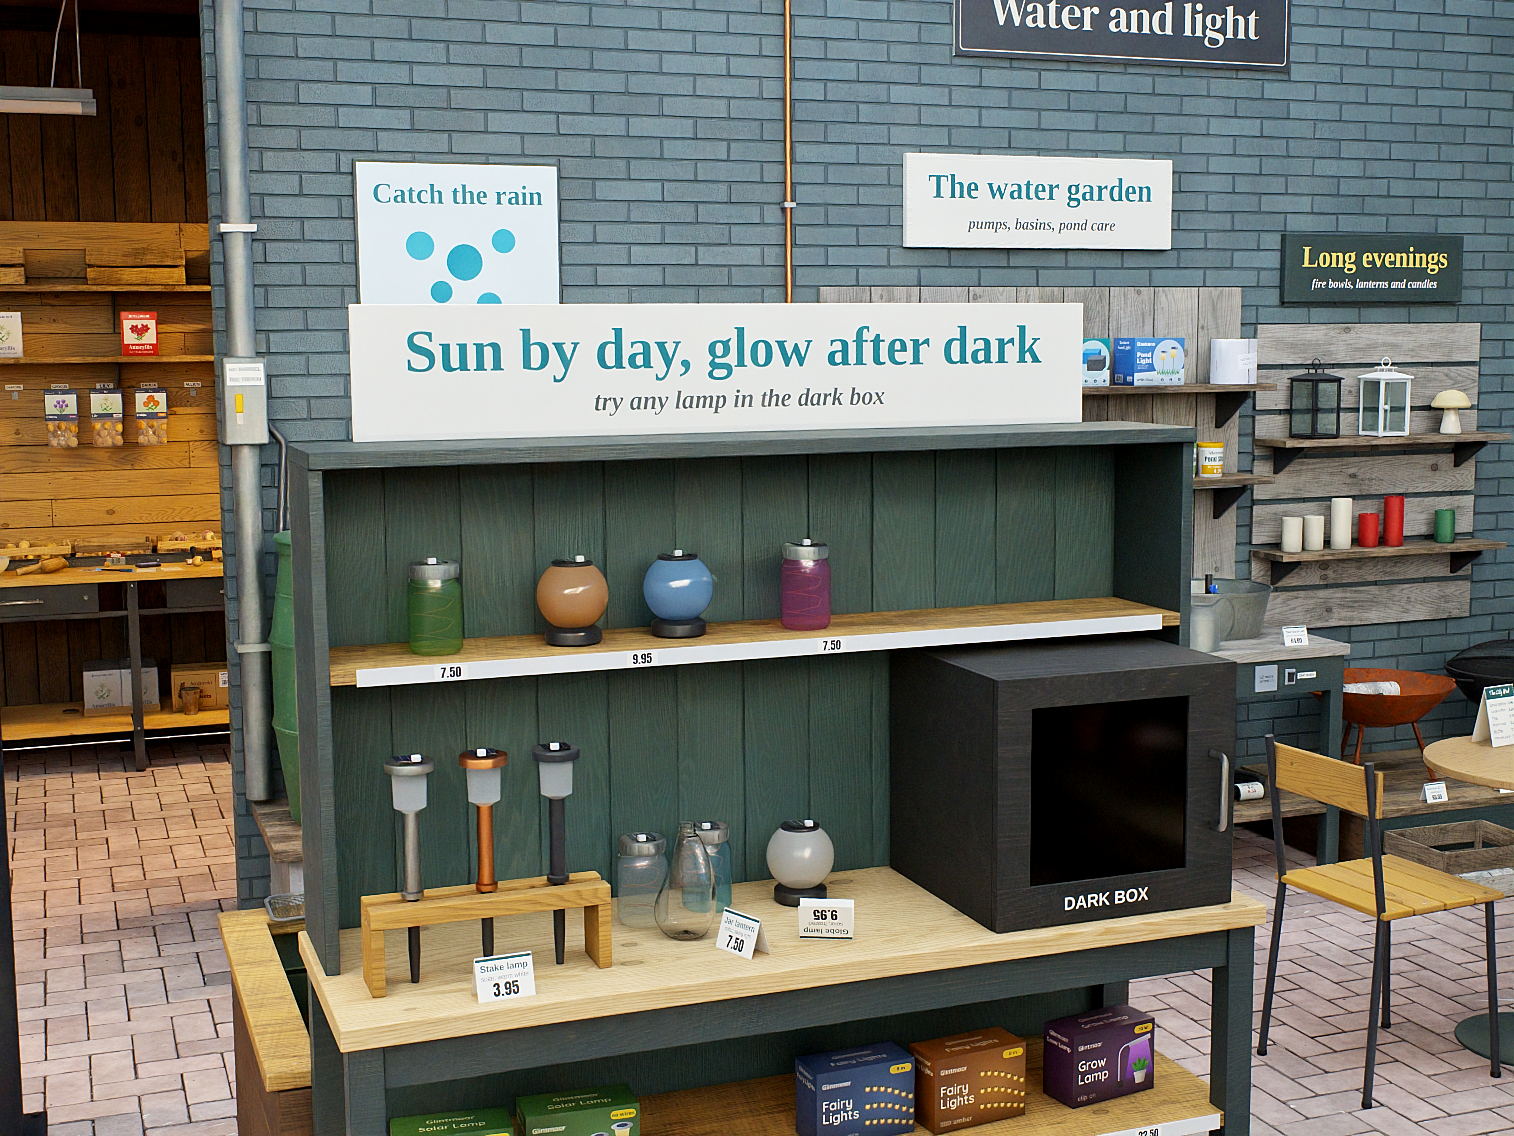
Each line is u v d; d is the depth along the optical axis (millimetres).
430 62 5587
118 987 5304
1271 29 6577
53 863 6552
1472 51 6905
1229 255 6635
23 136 8102
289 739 5218
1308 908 5947
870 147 6111
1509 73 6974
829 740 3327
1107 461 3464
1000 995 3016
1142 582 3405
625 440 2979
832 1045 3401
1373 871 4384
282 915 3910
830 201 6083
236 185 5325
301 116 5474
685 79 5868
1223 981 3178
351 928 3062
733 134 5943
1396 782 6614
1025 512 3415
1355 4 6704
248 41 5400
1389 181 6839
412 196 5598
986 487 3382
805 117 6021
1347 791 4427
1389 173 6836
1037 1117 3180
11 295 8135
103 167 8229
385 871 3071
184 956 5564
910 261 6206
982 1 6178
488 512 3066
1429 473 7024
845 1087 3062
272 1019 3325
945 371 3315
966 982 2991
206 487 8509
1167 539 3322
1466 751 4821
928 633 3123
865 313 3249
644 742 3205
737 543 3225
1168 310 6547
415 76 5576
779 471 3237
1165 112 6481
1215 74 6534
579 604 2963
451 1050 2702
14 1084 4223
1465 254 6995
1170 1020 4995
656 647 2976
